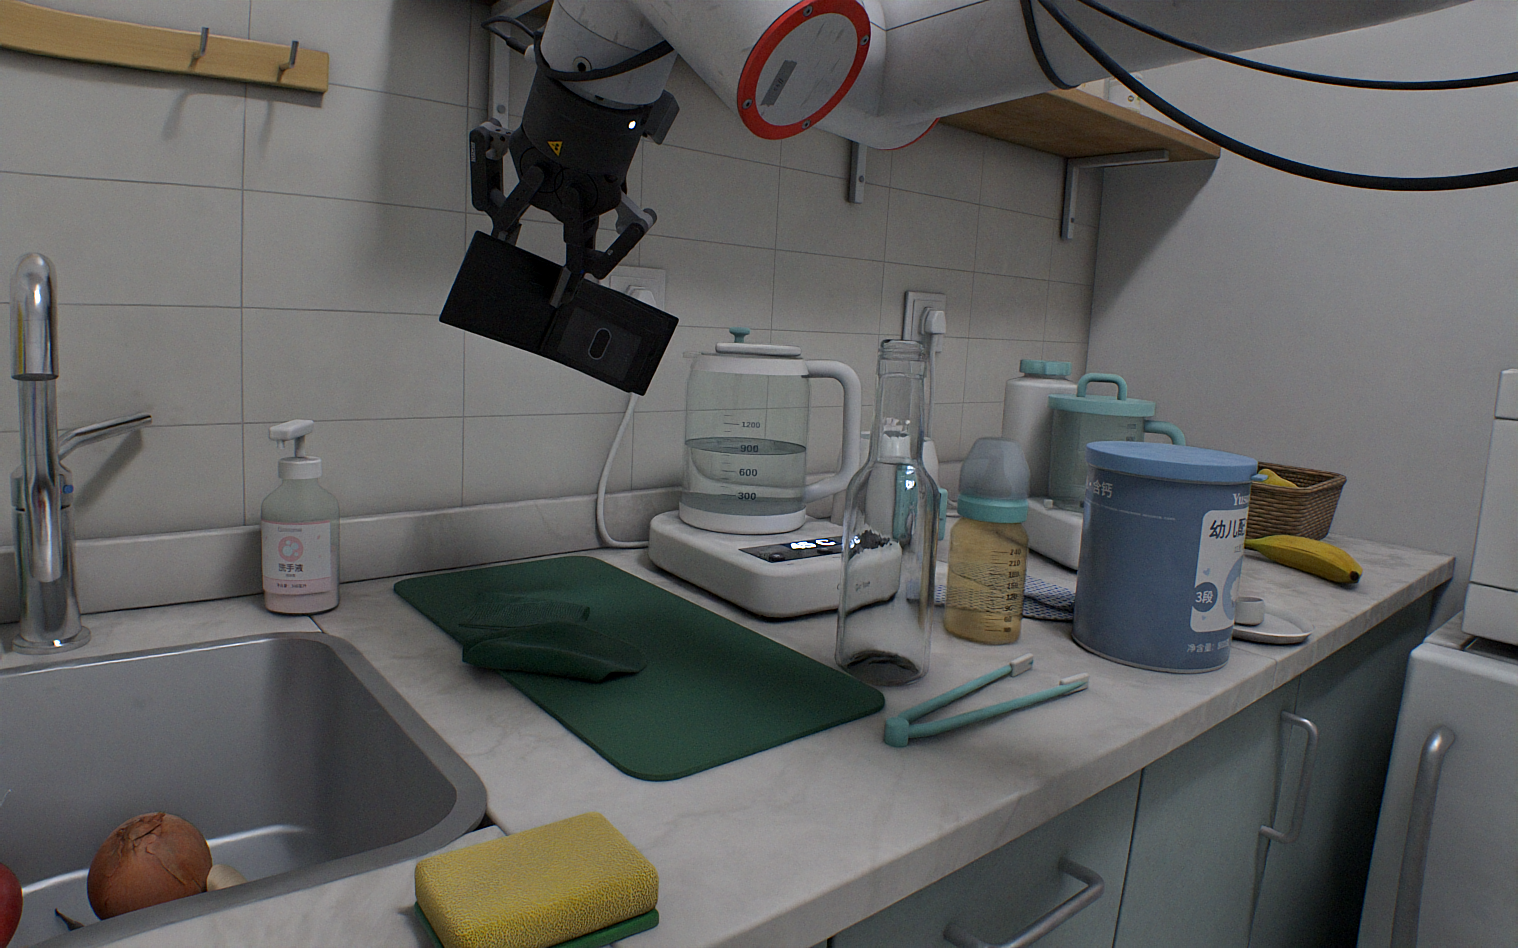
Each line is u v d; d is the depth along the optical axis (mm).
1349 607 912
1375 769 1118
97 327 704
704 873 429
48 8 644
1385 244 1226
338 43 791
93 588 709
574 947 364
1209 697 670
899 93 504
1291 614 845
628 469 1038
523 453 954
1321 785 966
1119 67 408
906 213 1271
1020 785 527
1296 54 1302
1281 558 1079
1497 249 1120
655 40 522
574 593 831
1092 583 754
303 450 748
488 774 510
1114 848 649
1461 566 1166
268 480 804
